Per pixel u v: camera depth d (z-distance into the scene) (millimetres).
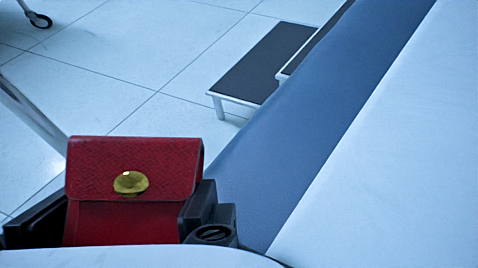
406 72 279
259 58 1112
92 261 68
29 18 1520
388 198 211
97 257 69
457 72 275
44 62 1429
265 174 234
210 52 1398
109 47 1466
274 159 241
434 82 270
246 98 1003
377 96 265
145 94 1269
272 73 1063
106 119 1203
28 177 1071
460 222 199
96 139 134
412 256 189
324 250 194
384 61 295
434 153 229
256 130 260
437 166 223
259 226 210
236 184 231
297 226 204
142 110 1218
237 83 1046
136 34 1512
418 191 213
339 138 246
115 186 128
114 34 1523
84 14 1639
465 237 194
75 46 1485
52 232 123
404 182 218
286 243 198
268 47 1144
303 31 1185
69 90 1311
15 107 432
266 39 1172
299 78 294
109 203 131
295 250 195
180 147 134
